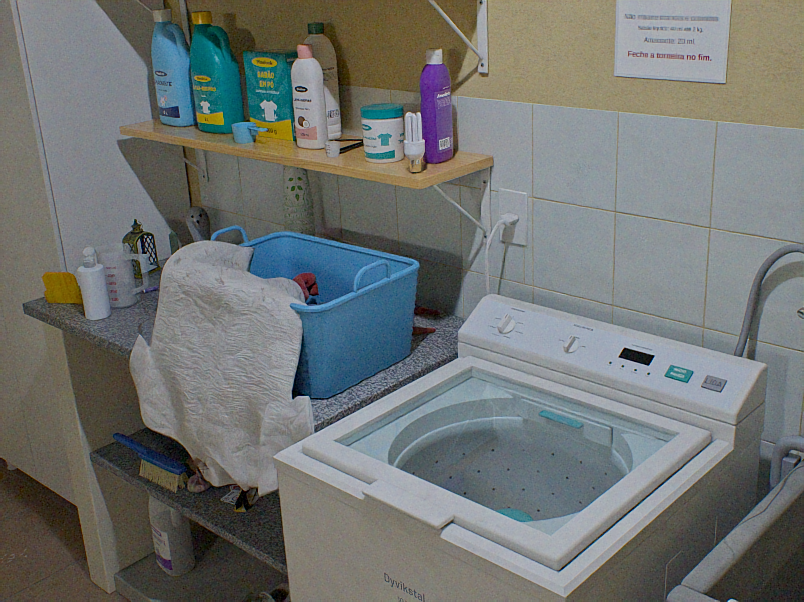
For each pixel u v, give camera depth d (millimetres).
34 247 2753
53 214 2636
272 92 2362
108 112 2690
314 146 2258
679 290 1915
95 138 2678
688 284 1898
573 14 1896
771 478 1702
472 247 2247
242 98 2498
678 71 1782
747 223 1780
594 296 2056
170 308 2102
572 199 2022
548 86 1982
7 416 3256
